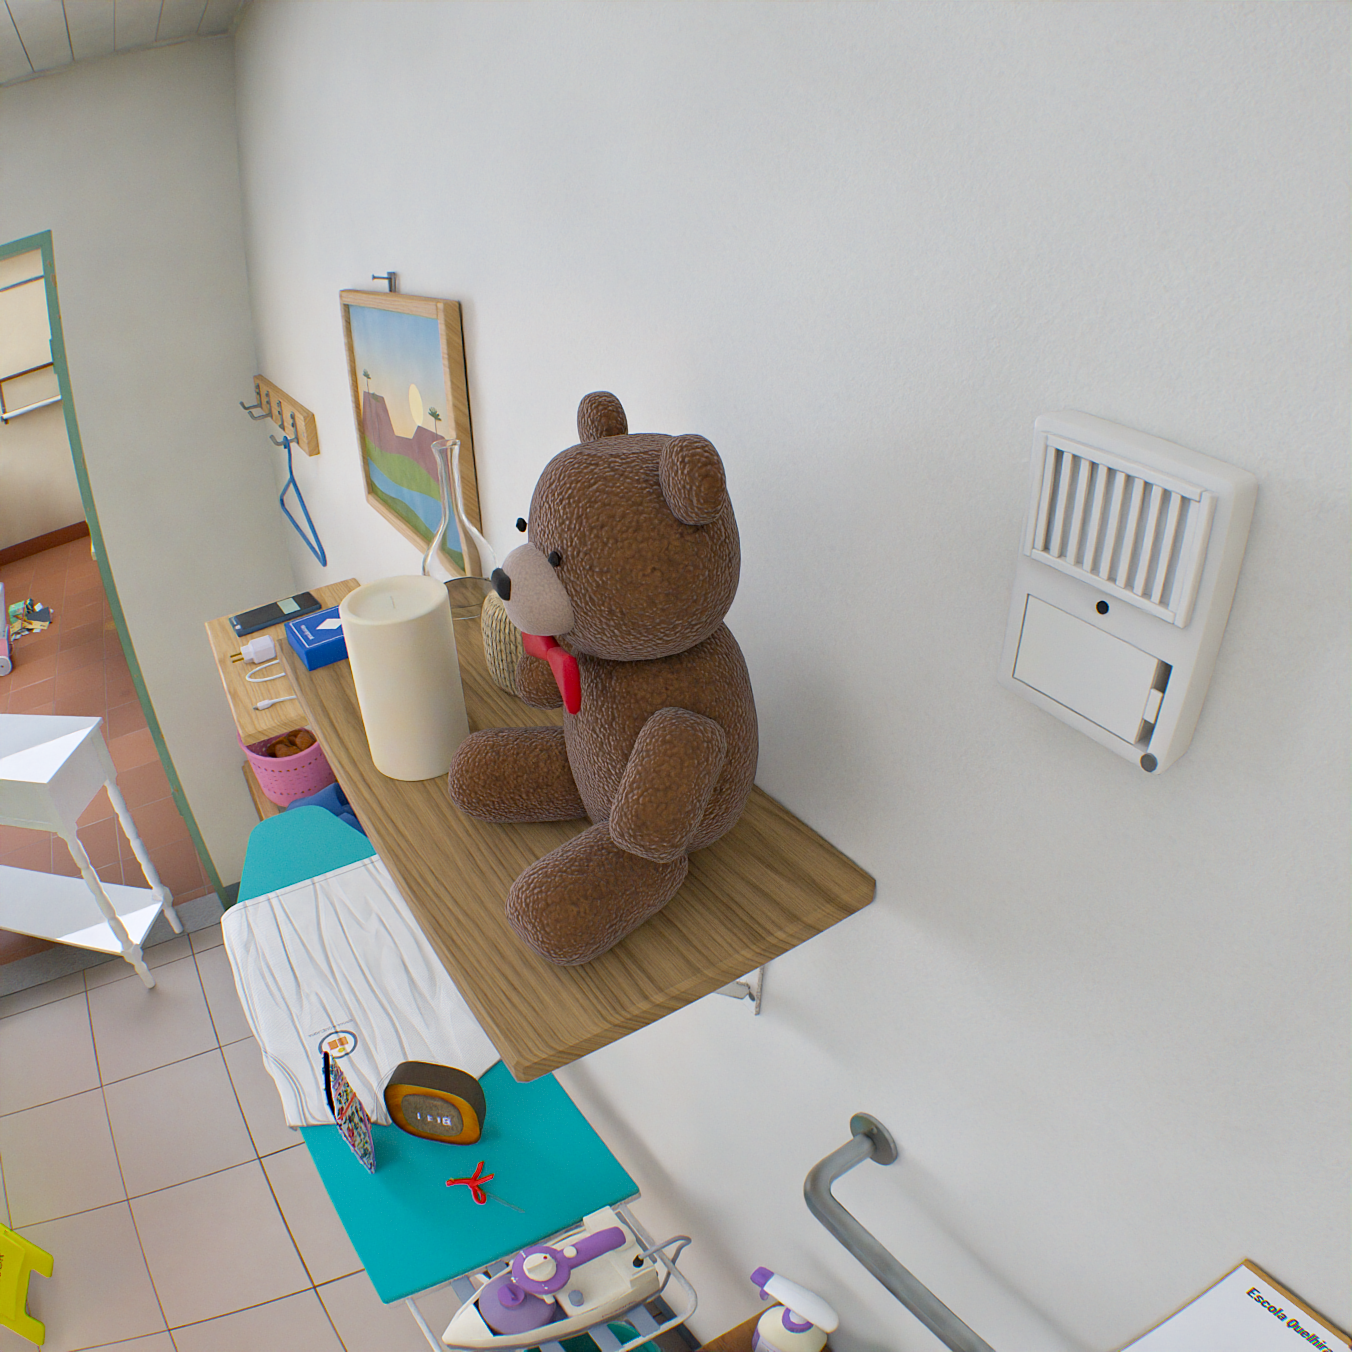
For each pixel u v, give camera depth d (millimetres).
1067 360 276
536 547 389
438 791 546
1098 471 253
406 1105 976
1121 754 283
